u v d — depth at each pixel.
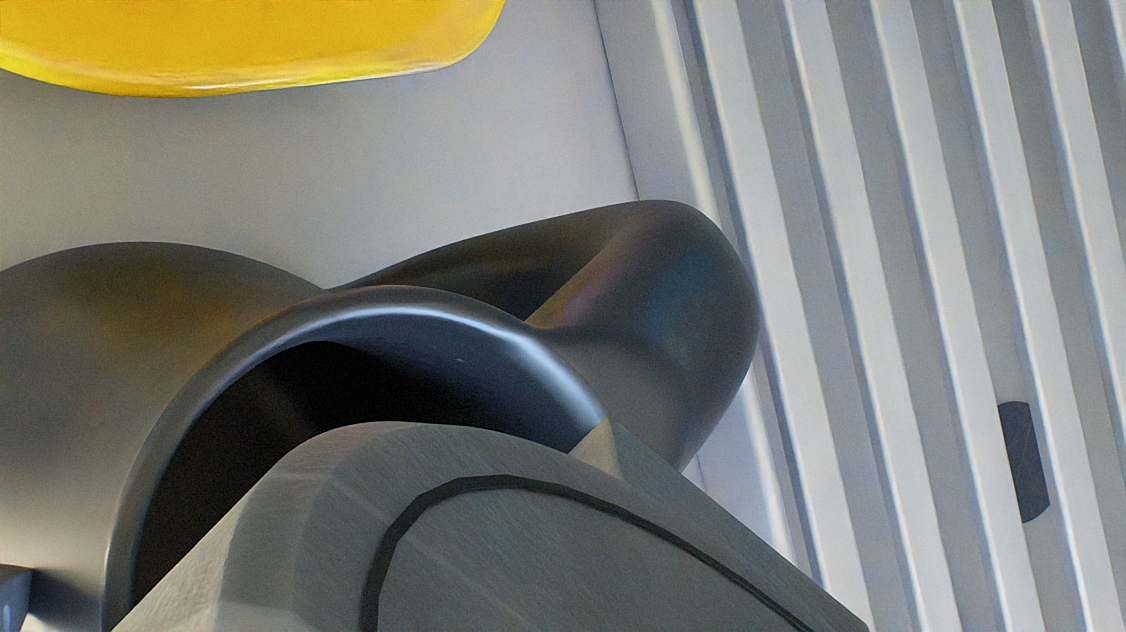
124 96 0.390
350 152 0.409
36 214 0.382
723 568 0.102
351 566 0.075
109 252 0.347
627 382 0.298
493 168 0.423
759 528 0.427
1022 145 0.477
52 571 0.287
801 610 0.106
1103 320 0.463
